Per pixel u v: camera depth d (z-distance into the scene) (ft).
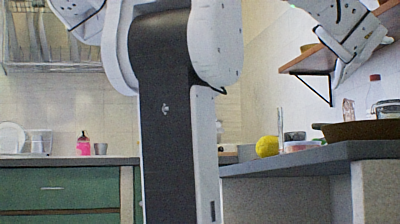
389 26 5.608
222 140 11.577
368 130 4.183
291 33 9.113
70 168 9.048
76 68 10.824
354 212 4.007
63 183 9.002
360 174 3.928
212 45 3.473
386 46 6.407
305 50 7.281
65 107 11.040
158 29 3.641
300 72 7.657
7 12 10.348
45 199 8.921
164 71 3.662
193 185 3.571
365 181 3.906
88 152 10.302
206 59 3.502
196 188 3.582
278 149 6.021
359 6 3.676
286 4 9.310
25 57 11.028
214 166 3.794
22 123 10.852
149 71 3.702
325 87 7.933
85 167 9.095
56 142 10.933
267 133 10.202
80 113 11.081
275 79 9.812
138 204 9.178
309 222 7.572
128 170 9.246
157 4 3.798
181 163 3.603
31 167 9.109
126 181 9.220
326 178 7.687
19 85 10.947
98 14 4.234
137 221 9.144
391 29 5.716
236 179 7.453
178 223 3.599
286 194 7.556
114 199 9.123
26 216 8.837
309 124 8.456
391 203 3.925
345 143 3.911
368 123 4.169
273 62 9.903
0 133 9.799
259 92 10.615
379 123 4.150
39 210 8.962
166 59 3.627
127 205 9.179
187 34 3.558
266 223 7.461
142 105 3.714
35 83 11.009
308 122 8.491
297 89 8.889
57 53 11.154
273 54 9.901
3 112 10.808
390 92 6.333
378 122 4.150
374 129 4.169
